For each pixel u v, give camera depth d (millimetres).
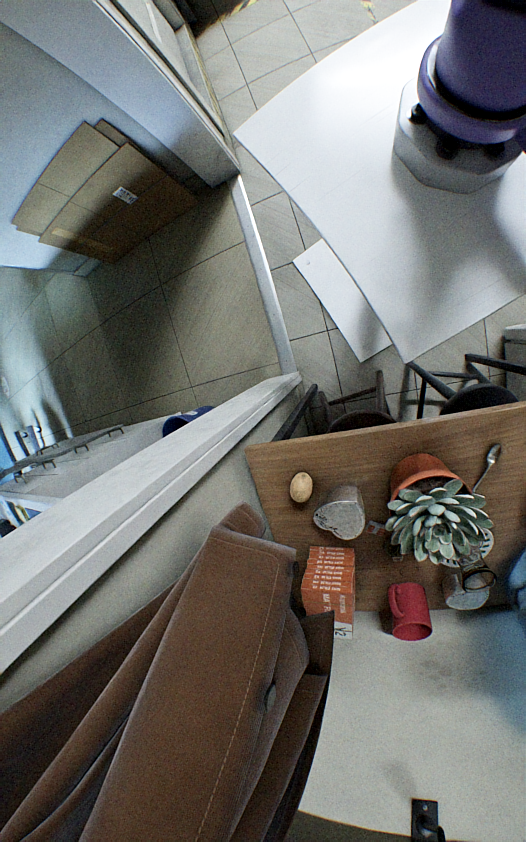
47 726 94
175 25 516
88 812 53
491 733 196
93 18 176
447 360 883
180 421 1248
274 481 464
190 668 121
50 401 1937
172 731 86
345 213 251
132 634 190
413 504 272
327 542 473
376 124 195
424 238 232
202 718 94
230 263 1044
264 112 225
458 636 378
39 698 100
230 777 72
